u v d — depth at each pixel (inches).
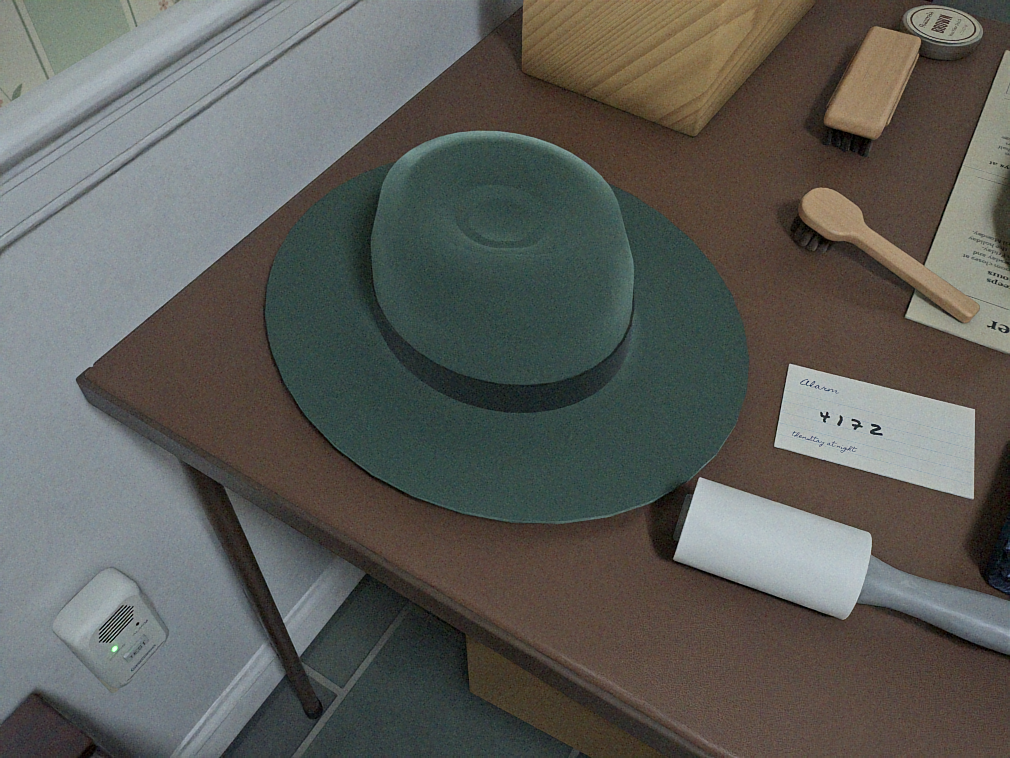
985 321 26.24
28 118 21.18
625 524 22.09
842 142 31.69
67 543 29.93
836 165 31.00
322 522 22.29
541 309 21.45
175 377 25.00
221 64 26.22
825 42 35.96
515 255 21.59
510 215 23.77
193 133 27.03
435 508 22.37
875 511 22.34
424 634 49.95
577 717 42.61
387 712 47.24
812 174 30.69
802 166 30.96
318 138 32.29
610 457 23.11
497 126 32.37
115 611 30.94
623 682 19.62
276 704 47.49
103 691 35.37
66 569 30.43
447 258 21.69
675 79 30.78
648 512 22.31
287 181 31.81
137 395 24.60
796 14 36.03
